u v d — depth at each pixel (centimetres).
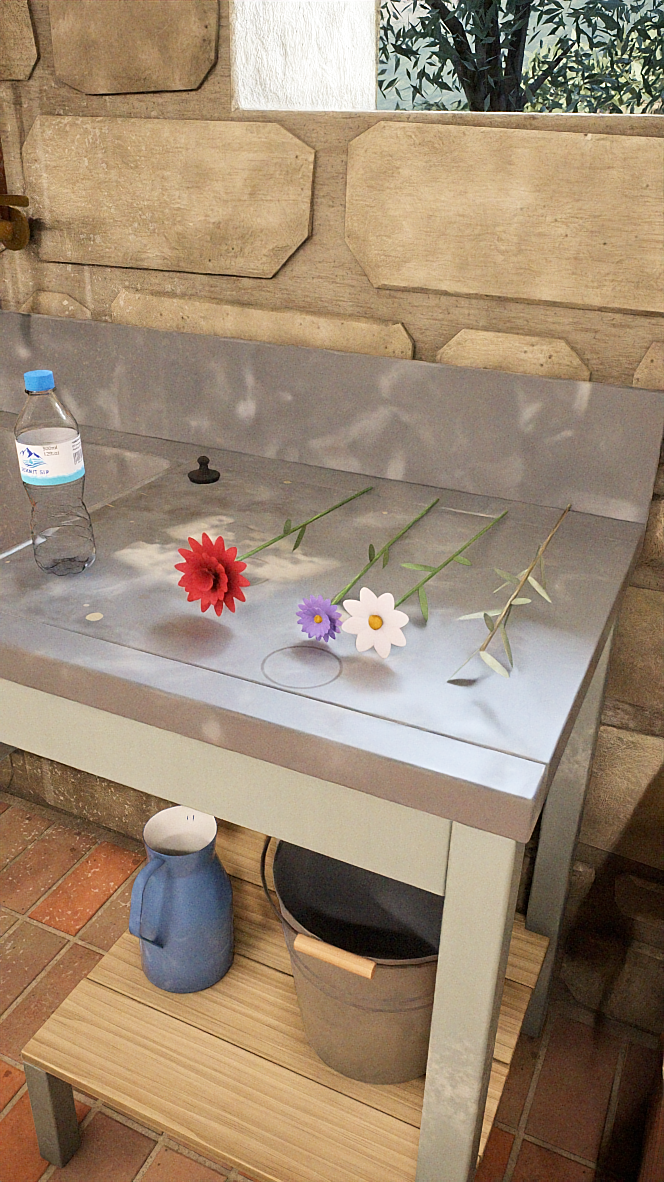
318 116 110.4
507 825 64.7
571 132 99.0
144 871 113.3
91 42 116.9
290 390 122.4
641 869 133.3
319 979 104.3
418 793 67.0
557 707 73.6
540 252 104.4
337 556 99.0
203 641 81.8
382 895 127.3
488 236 106.1
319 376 119.7
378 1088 112.0
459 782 65.1
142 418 134.7
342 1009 105.2
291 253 117.7
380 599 78.4
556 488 112.1
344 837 74.1
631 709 123.8
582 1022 146.5
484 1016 74.7
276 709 72.4
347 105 142.1
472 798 65.1
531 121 100.8
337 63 136.3
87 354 134.3
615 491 109.1
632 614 117.1
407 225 109.5
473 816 65.7
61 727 83.9
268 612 87.1
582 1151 127.4
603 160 97.9
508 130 101.4
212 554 84.4
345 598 90.1
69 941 158.6
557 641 83.4
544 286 105.9
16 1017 144.5
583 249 102.3
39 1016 144.7
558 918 131.6
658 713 122.3
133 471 129.8
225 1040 117.6
